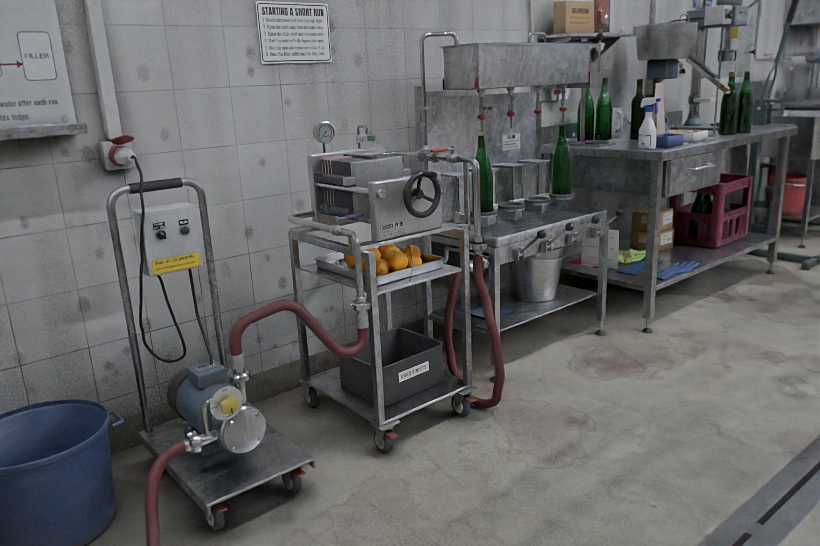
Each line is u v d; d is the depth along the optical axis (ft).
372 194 6.794
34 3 6.281
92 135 6.868
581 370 9.207
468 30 9.862
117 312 7.359
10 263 6.606
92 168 6.926
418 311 10.263
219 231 7.947
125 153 6.643
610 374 9.045
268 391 8.798
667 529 5.955
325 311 9.145
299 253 8.712
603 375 9.025
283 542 6.017
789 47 16.741
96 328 7.248
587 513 6.221
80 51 6.656
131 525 6.352
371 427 7.948
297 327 8.153
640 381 8.802
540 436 7.579
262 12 7.771
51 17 6.390
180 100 7.372
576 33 10.426
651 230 9.969
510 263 10.041
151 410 7.816
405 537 6.009
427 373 7.868
